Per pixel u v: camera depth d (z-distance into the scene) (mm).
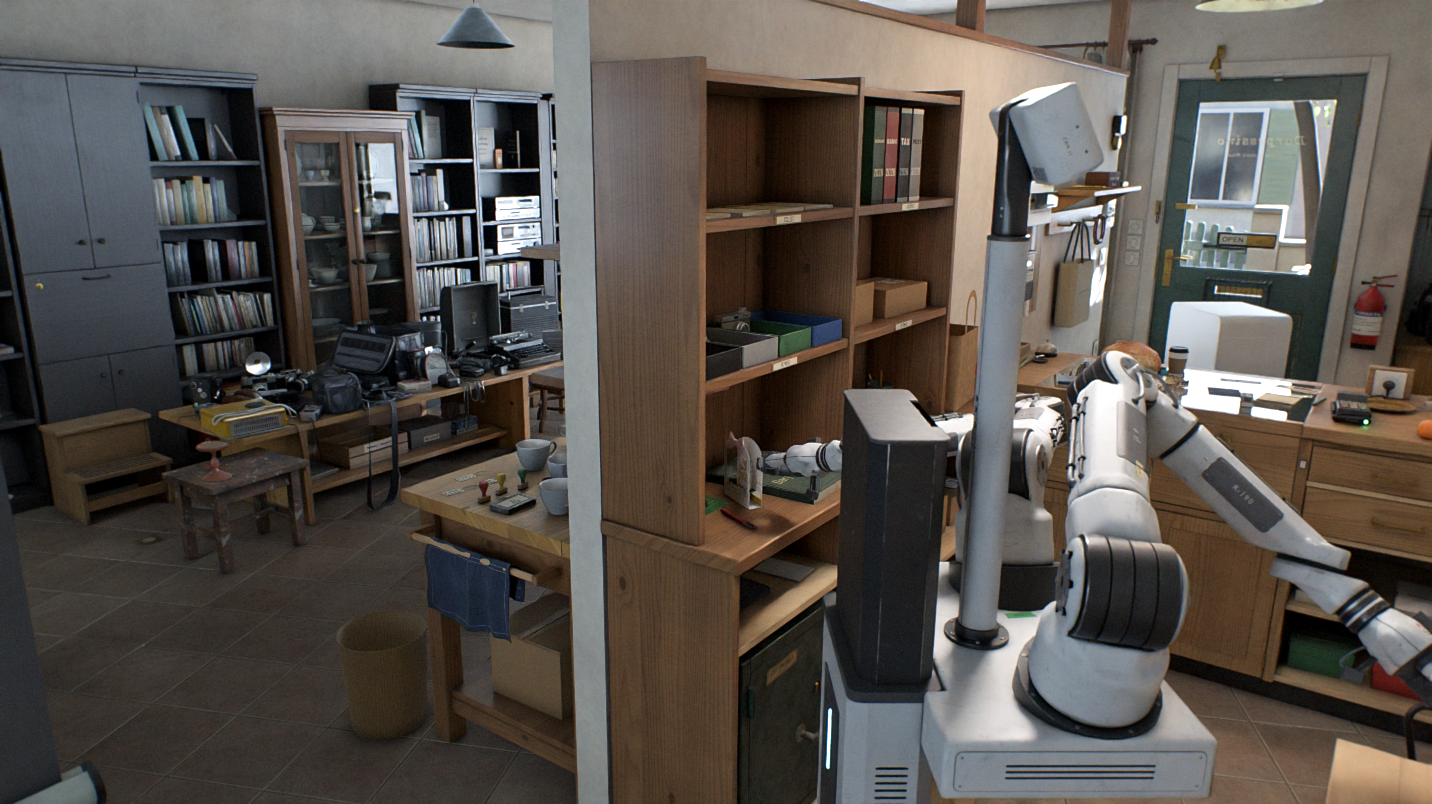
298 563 4072
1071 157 1119
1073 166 1122
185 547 4087
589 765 2354
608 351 2042
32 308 4498
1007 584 1445
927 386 2988
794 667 2269
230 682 3167
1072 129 1112
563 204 2033
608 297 2011
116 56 4910
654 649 2140
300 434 4362
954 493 3255
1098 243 4923
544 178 7008
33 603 3706
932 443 1166
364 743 2847
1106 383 1366
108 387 4817
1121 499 1153
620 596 2170
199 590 3821
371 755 2791
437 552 2549
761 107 2404
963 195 3559
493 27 4182
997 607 1347
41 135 4423
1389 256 5460
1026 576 1444
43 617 3597
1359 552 3352
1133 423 1288
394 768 2733
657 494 2041
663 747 2187
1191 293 6099
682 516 2012
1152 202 6107
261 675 3210
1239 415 2941
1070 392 1426
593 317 2047
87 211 4623
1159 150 6025
